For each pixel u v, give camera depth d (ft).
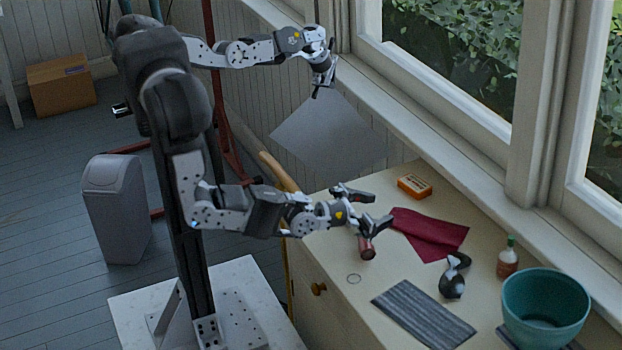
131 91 4.314
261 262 8.818
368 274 4.998
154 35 4.412
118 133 11.546
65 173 10.701
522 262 4.980
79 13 12.454
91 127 11.767
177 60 4.334
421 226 5.332
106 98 12.558
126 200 8.397
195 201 4.444
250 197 4.654
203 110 4.017
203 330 5.639
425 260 5.068
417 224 5.357
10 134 11.783
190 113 4.003
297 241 5.605
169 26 4.512
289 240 5.790
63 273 8.861
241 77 10.252
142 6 12.898
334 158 6.723
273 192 4.749
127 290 8.549
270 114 9.562
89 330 8.040
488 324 4.536
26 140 11.582
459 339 4.439
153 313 5.984
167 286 6.292
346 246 5.254
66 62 12.361
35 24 12.204
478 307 4.665
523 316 4.489
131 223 8.602
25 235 9.531
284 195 4.764
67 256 9.125
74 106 12.253
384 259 5.112
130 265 8.916
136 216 8.762
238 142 11.078
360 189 5.806
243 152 10.841
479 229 5.304
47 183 10.516
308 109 6.370
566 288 4.371
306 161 6.729
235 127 11.076
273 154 9.947
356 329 4.972
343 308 5.090
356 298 4.817
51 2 12.135
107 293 8.525
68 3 12.277
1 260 9.130
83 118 12.034
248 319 5.877
